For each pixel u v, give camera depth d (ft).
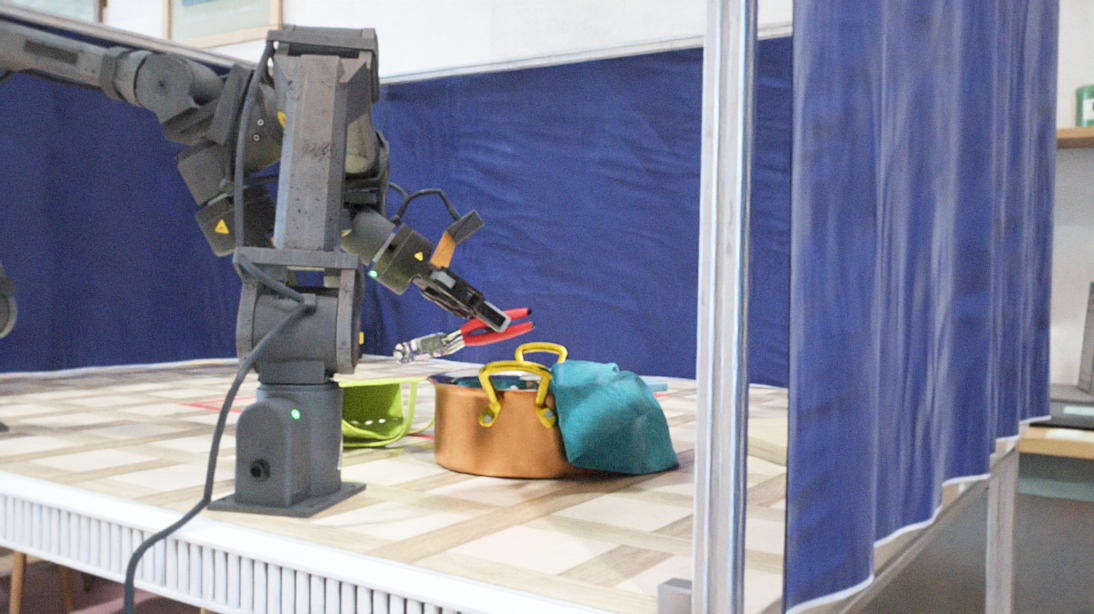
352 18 9.255
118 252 5.562
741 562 1.561
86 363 5.444
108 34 5.331
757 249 5.241
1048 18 4.127
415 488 2.557
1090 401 5.003
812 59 1.640
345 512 2.283
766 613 1.663
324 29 2.848
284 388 2.340
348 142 3.458
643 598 1.705
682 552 2.000
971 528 6.381
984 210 2.820
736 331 1.518
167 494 2.433
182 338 5.933
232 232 3.070
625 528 2.185
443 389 2.806
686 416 4.029
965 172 2.769
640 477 2.757
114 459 2.872
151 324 5.718
